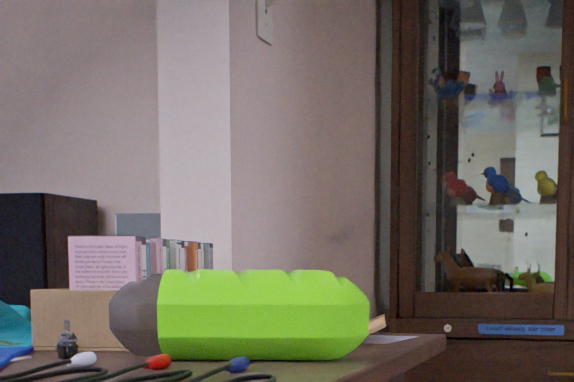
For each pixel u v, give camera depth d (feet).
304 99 5.777
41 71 9.608
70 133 9.605
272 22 5.116
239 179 4.773
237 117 4.717
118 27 9.329
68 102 9.569
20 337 3.317
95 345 2.914
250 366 2.492
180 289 2.557
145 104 9.351
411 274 7.556
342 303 2.556
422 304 7.561
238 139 4.740
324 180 6.263
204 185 4.700
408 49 7.351
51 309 2.922
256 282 2.577
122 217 7.451
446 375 7.578
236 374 2.298
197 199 4.719
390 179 8.266
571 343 7.289
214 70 4.615
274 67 5.226
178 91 4.678
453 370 7.558
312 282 2.577
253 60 4.906
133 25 9.285
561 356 7.320
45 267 8.644
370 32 7.363
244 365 2.360
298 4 5.598
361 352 2.935
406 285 7.577
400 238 7.545
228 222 4.690
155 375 2.193
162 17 4.654
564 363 7.321
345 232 6.838
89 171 9.599
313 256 6.079
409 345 3.221
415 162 7.446
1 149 9.836
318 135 6.093
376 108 7.652
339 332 2.562
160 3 4.648
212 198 4.697
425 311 7.561
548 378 7.367
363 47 7.163
